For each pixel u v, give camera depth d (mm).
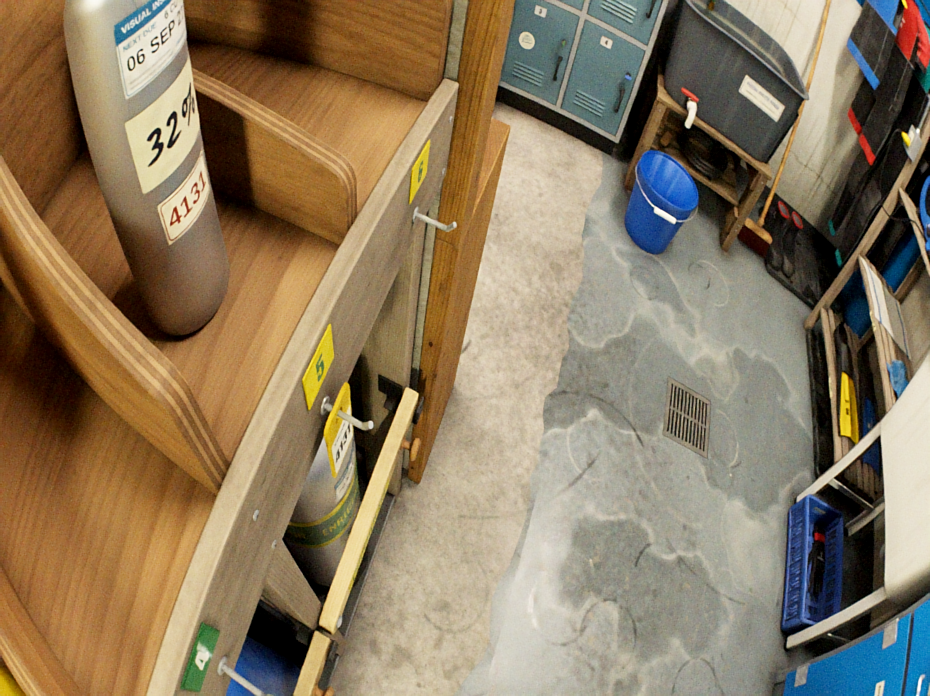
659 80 1748
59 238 353
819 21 1420
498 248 1760
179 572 268
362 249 372
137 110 193
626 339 1686
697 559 1382
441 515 1331
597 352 1640
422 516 1321
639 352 1673
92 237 361
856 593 1392
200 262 304
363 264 384
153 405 211
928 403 797
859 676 783
